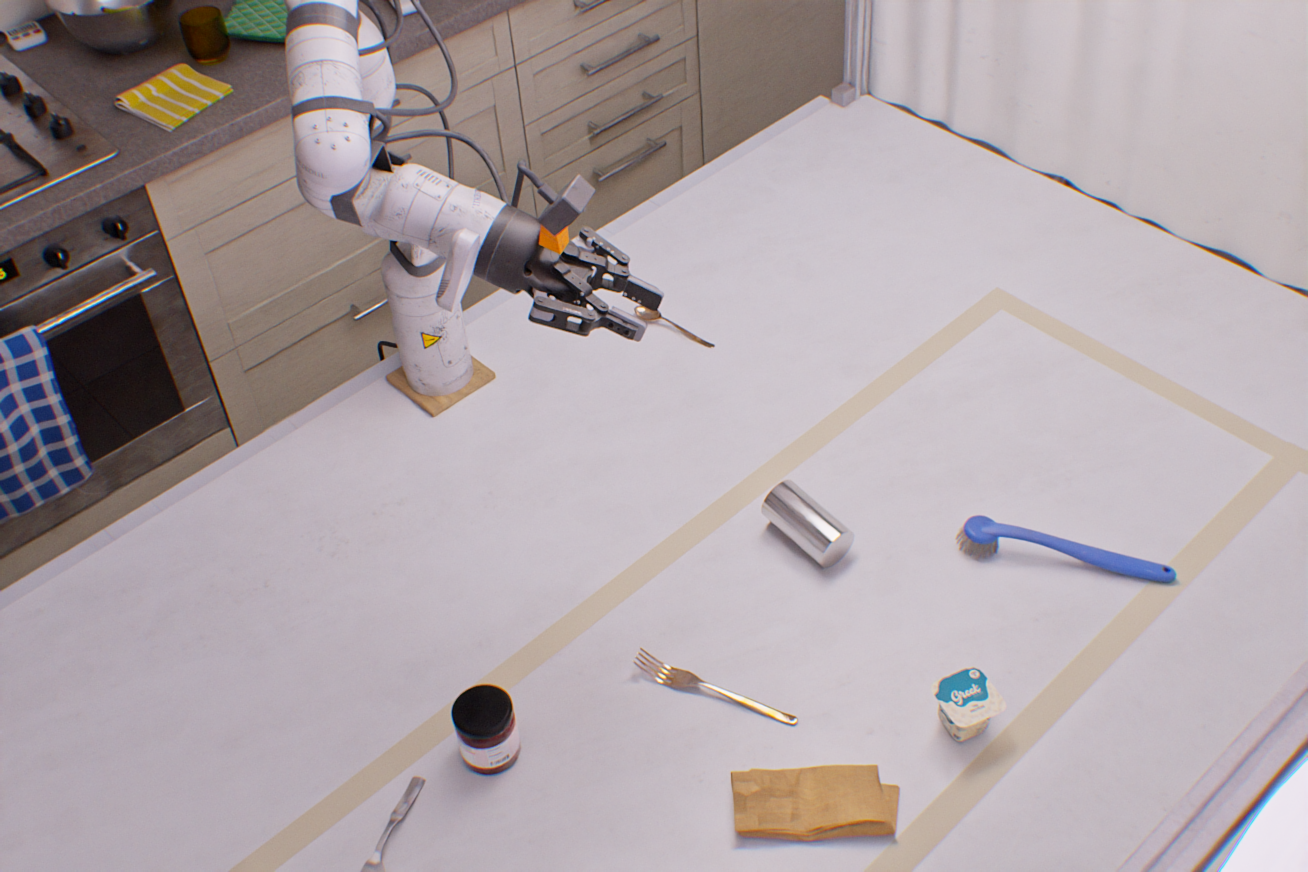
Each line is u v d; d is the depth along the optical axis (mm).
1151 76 2079
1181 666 1643
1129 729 1590
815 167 2375
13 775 1640
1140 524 1795
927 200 2292
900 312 2106
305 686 1701
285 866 1537
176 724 1675
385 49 1685
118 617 1794
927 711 1623
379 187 1436
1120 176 2219
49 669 1743
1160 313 2069
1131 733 1586
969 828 1518
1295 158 1977
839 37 3705
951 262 2179
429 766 1613
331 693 1692
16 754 1660
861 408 1970
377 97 1691
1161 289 2105
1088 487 1843
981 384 1989
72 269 2546
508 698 1575
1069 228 2219
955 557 1776
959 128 2411
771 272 2190
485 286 3277
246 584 1818
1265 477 1836
